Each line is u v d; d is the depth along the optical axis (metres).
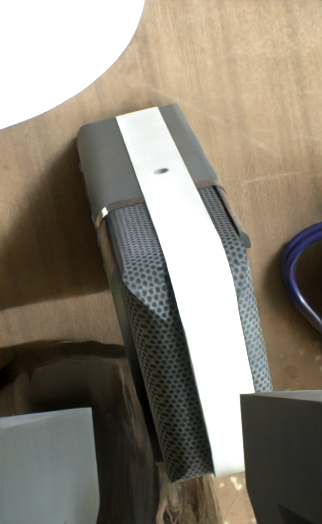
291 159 0.384
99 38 0.306
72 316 0.396
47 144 0.373
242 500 0.431
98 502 0.127
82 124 0.372
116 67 0.366
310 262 0.399
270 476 0.112
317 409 0.089
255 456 0.119
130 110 0.372
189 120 0.375
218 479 0.426
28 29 0.302
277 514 0.110
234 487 0.429
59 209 0.381
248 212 0.389
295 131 0.381
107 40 0.306
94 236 0.386
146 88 0.370
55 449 0.107
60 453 0.109
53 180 0.377
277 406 0.105
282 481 0.106
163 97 0.372
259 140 0.381
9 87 0.307
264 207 0.389
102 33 0.305
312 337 0.410
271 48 0.370
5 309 0.392
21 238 0.383
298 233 0.390
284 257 0.392
